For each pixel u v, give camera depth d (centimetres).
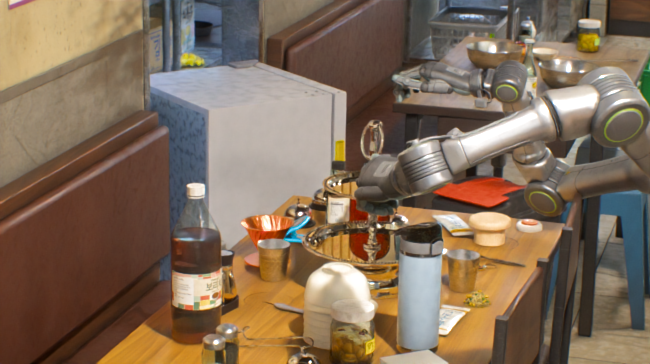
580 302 518.7
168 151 418.5
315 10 567.7
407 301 305.5
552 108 262.8
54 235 356.7
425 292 304.3
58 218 357.8
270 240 352.3
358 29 591.0
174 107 456.9
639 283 525.8
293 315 329.4
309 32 544.2
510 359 299.8
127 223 396.5
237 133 447.4
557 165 379.9
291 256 365.4
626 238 524.4
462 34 716.1
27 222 343.1
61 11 371.1
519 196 494.6
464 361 307.6
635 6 1018.9
